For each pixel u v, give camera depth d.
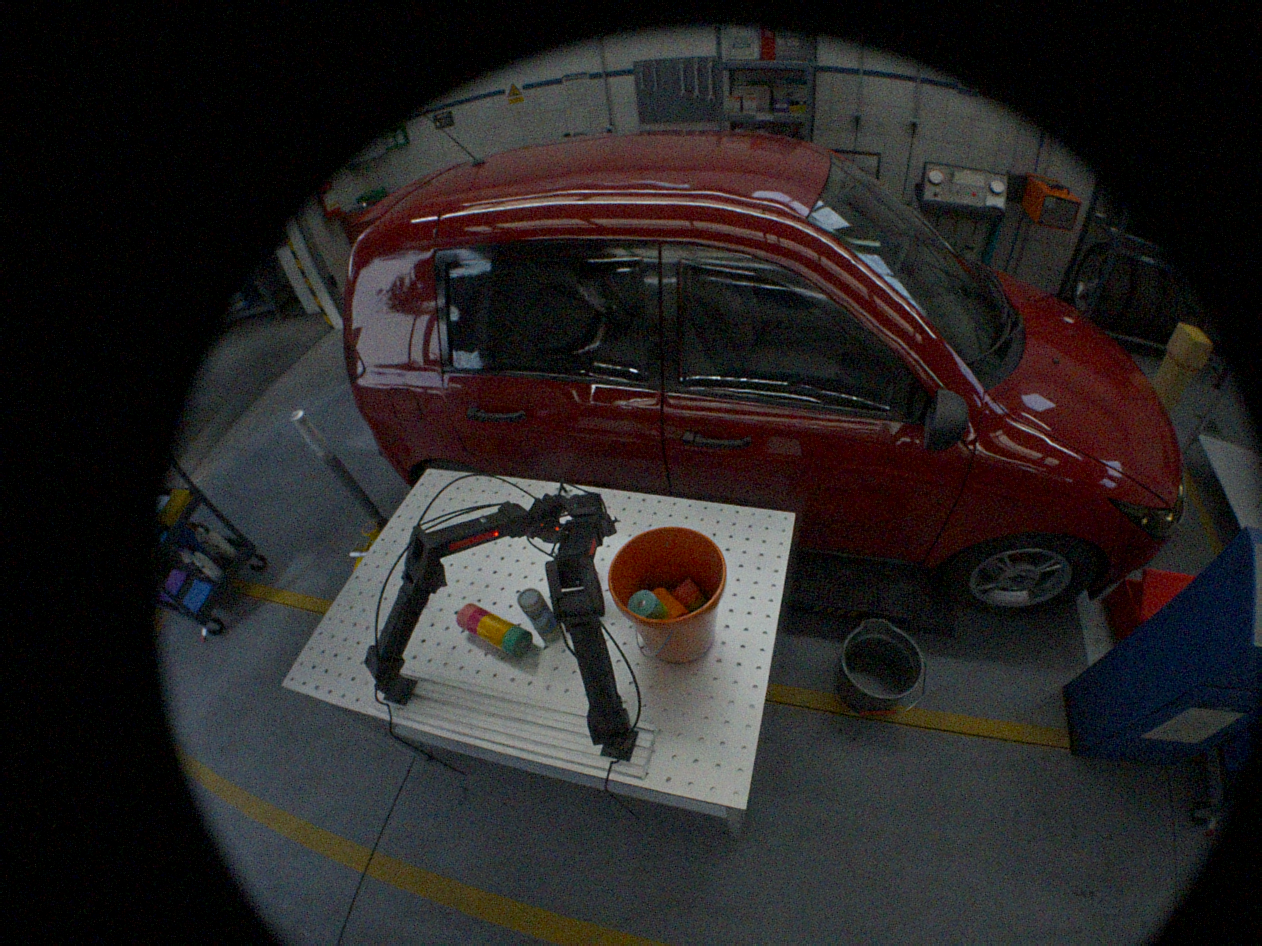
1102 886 1.502
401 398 1.757
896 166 3.144
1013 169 2.805
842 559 2.214
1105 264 2.802
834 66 2.666
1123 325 3.116
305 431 1.784
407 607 1.044
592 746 1.090
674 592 1.209
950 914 1.508
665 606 1.109
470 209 1.397
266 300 4.384
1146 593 1.885
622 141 1.636
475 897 1.592
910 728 1.876
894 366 1.410
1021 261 3.455
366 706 1.201
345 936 1.498
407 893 1.595
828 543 1.979
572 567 0.886
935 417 1.277
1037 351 1.665
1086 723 1.711
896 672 1.963
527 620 1.330
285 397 3.504
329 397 3.423
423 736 1.693
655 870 1.636
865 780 1.776
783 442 1.591
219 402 3.641
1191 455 2.705
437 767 1.856
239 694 2.049
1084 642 2.035
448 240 1.422
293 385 3.599
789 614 2.185
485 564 1.446
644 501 1.563
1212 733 1.374
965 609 2.161
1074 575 1.793
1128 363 1.859
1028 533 1.691
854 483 1.642
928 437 1.401
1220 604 1.141
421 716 1.141
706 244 1.312
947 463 1.526
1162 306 2.904
